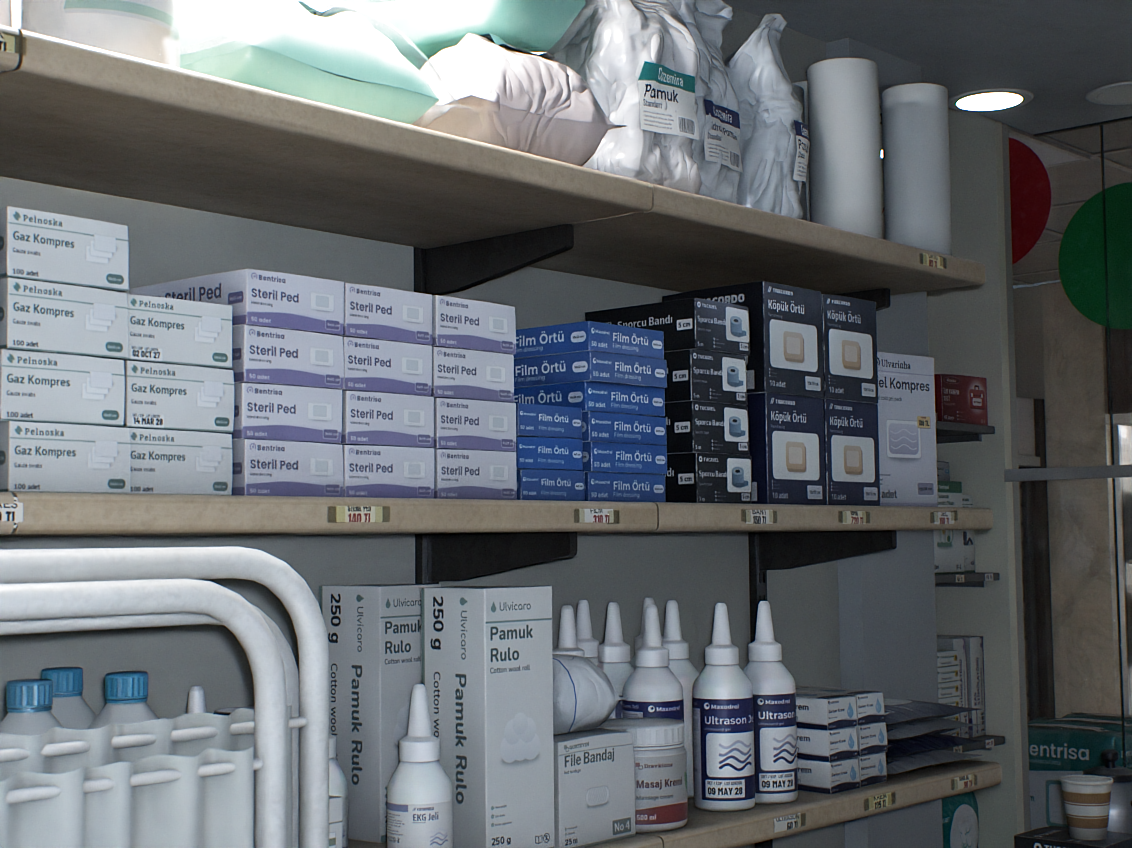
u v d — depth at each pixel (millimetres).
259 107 1328
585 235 1838
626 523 1638
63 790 1027
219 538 1691
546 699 1571
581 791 1602
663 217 1741
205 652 1671
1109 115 3075
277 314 1363
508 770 1530
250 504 1299
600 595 2125
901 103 2213
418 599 1695
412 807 1468
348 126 1397
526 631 1557
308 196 1616
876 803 1946
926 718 2114
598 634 2118
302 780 1210
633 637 2170
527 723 1551
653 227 1796
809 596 2479
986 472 3459
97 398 1236
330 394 1401
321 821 1208
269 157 1453
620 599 2154
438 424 1492
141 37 1293
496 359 1556
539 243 1793
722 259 2005
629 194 1671
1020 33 2568
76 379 1224
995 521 3441
